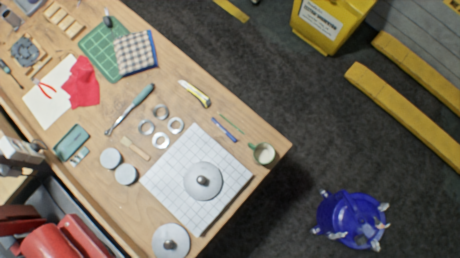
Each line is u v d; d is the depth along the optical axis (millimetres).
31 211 868
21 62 1132
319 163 1901
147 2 2241
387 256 1744
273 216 1824
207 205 969
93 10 1231
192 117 1098
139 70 1134
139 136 1084
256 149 1057
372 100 2002
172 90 1127
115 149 1037
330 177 1877
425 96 2003
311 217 1818
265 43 2127
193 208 967
